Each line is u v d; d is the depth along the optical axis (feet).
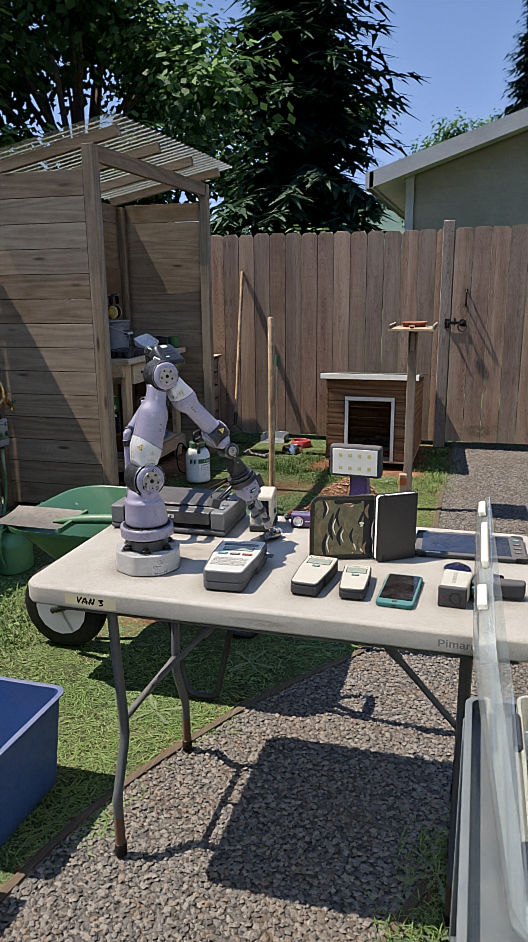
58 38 31.476
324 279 20.763
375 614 4.692
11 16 31.031
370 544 5.644
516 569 5.401
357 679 8.625
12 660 9.132
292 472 17.793
